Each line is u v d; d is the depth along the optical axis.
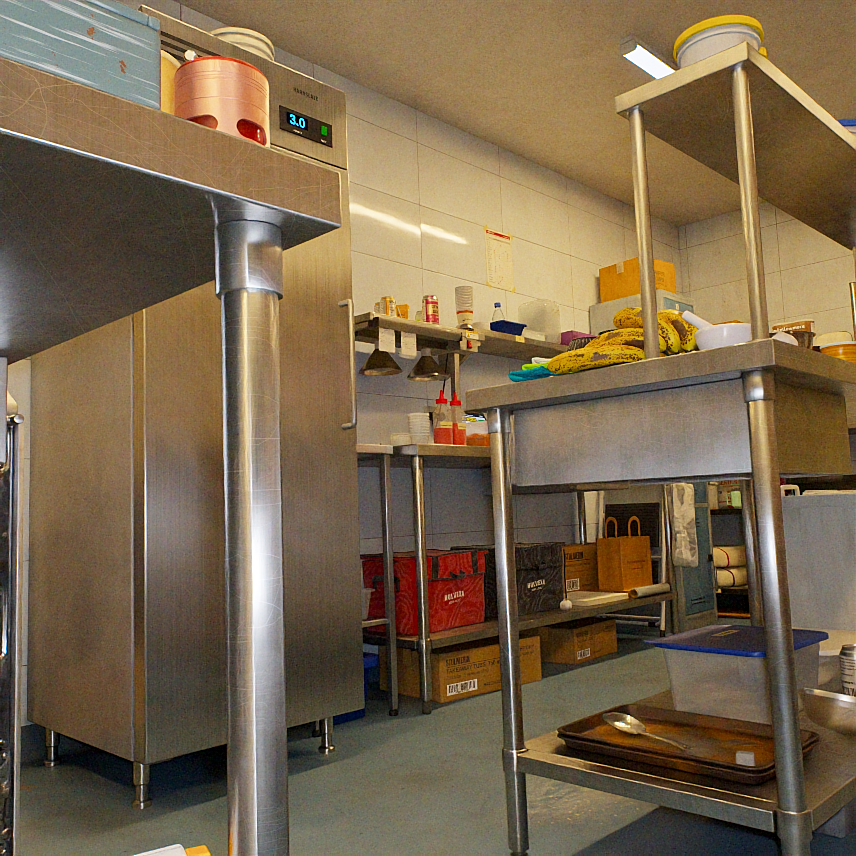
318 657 2.240
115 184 0.473
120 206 0.506
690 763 1.365
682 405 1.381
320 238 2.393
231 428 0.529
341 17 3.123
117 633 1.995
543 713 2.709
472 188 4.095
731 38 1.399
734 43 1.398
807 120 1.466
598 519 4.596
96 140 0.440
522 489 3.640
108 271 0.636
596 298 4.810
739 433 1.310
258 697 0.510
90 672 2.088
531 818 1.796
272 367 0.539
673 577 3.997
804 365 1.280
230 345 0.534
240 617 0.515
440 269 3.866
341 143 2.497
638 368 1.354
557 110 3.920
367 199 3.575
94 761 2.355
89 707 2.082
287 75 2.373
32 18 0.468
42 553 2.338
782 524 1.224
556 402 1.534
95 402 2.141
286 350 2.266
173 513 1.980
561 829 1.729
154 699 1.901
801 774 1.186
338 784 2.072
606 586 3.944
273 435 0.534
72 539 2.201
